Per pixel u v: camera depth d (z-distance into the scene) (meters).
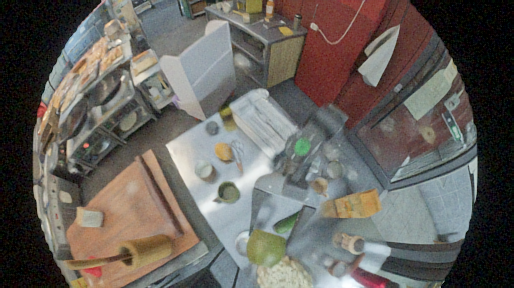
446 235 1.020
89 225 0.495
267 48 1.244
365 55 0.994
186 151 0.747
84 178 1.488
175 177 0.882
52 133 1.121
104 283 0.474
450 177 0.925
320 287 0.548
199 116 1.513
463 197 0.688
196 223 0.751
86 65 1.338
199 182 0.699
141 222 0.619
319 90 1.626
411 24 0.417
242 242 0.613
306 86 1.768
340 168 0.634
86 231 0.568
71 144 1.080
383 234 1.338
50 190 0.739
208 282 0.639
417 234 1.294
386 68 0.900
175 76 1.007
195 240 0.607
